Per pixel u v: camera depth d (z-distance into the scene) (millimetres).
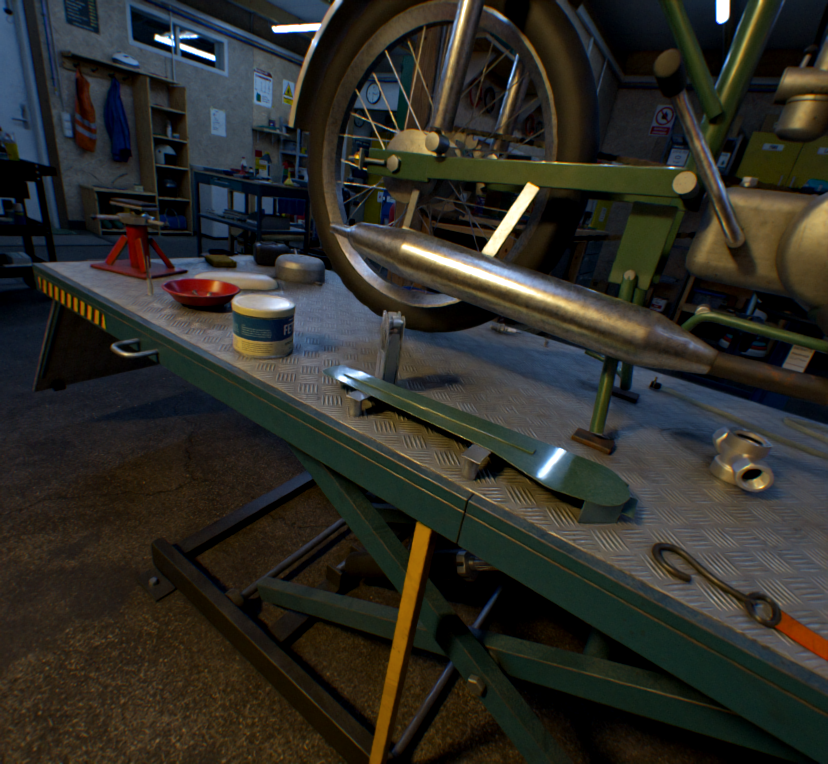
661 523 444
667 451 591
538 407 659
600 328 491
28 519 1200
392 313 596
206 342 692
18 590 1013
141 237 986
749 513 485
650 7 3808
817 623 354
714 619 344
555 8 559
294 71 6394
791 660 321
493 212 3146
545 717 935
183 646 955
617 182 505
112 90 4652
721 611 350
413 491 473
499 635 672
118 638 949
